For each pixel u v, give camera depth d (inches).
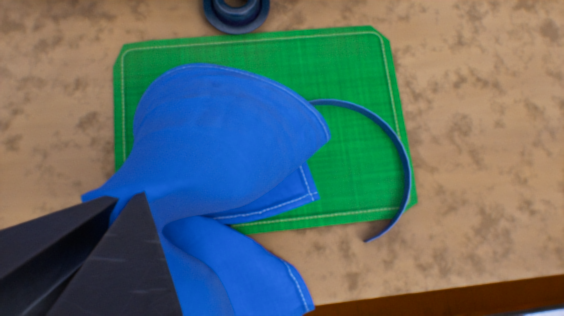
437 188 11.21
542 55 12.36
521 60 12.28
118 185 4.03
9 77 11.20
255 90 8.14
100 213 3.53
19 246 2.78
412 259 10.72
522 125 11.79
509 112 11.86
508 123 11.78
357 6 12.36
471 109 11.81
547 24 12.62
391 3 12.46
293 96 9.10
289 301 10.19
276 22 12.08
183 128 5.69
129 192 3.94
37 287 2.79
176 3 12.02
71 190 10.60
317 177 10.98
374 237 10.50
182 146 5.16
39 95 11.13
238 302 10.02
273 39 11.84
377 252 10.71
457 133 11.61
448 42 12.27
